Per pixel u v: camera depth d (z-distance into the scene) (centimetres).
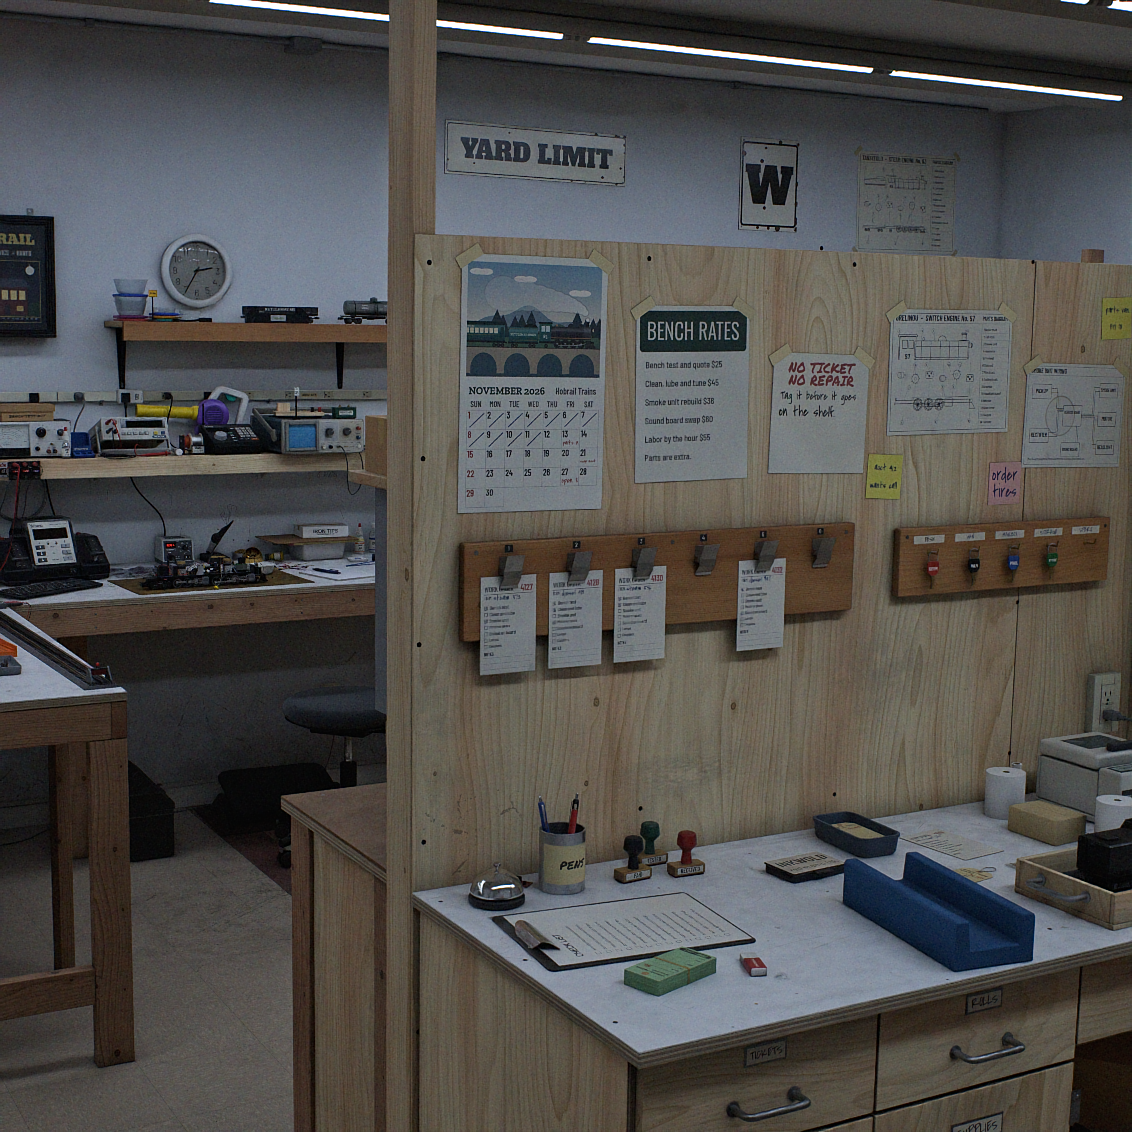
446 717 263.0
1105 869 259.3
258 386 626.0
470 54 636.7
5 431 561.9
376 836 292.1
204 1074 408.4
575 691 273.7
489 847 269.7
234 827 605.7
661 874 274.4
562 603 267.8
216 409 608.0
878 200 752.1
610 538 270.7
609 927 248.6
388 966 273.5
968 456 307.6
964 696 314.6
